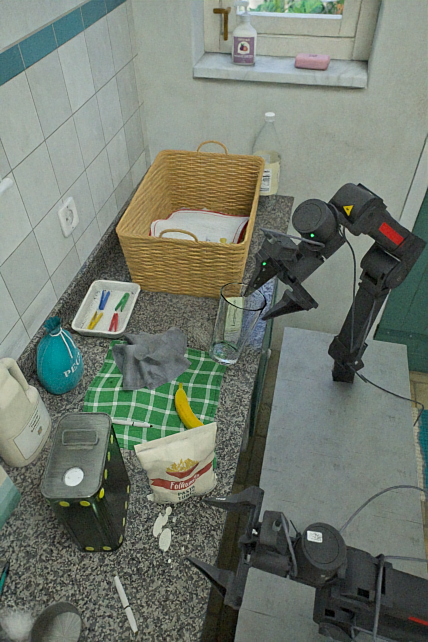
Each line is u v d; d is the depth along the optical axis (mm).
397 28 1336
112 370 1187
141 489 968
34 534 909
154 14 1451
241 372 1179
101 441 778
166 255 1263
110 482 792
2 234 1002
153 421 1079
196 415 1090
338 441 1129
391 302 2026
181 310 1339
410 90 1436
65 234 1243
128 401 1120
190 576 854
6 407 877
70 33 1138
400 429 1151
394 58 1387
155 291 1392
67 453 764
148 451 806
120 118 1484
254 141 1657
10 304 1068
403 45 1361
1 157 963
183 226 1505
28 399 945
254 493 754
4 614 819
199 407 1105
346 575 684
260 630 864
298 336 1371
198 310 1338
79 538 832
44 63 1059
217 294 1353
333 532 659
